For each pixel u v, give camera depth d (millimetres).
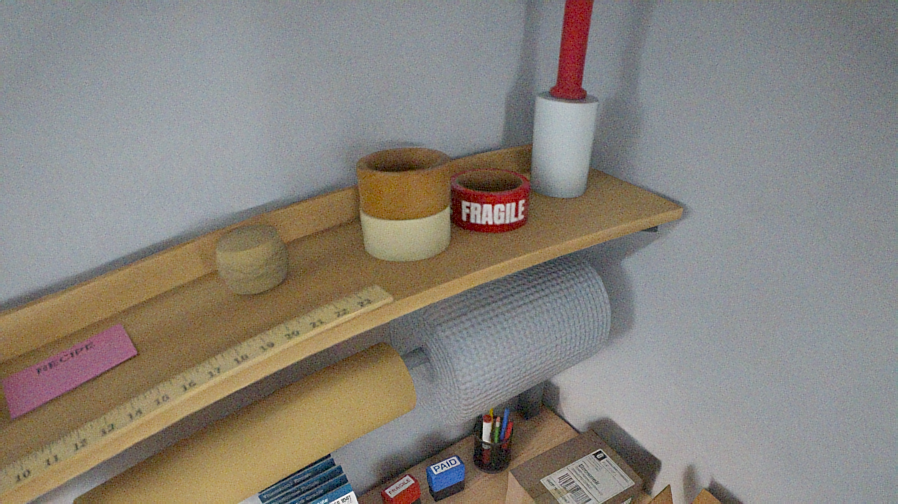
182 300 483
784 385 676
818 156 485
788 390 674
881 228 473
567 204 612
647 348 872
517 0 546
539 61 620
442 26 519
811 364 622
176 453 570
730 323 701
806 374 636
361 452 997
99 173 428
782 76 475
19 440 367
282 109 487
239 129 476
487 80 600
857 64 430
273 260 455
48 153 399
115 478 553
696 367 802
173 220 500
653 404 933
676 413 895
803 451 701
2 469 342
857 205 479
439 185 459
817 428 662
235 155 493
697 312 742
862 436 606
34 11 353
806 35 447
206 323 454
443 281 486
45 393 399
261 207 554
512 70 608
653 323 830
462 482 1045
